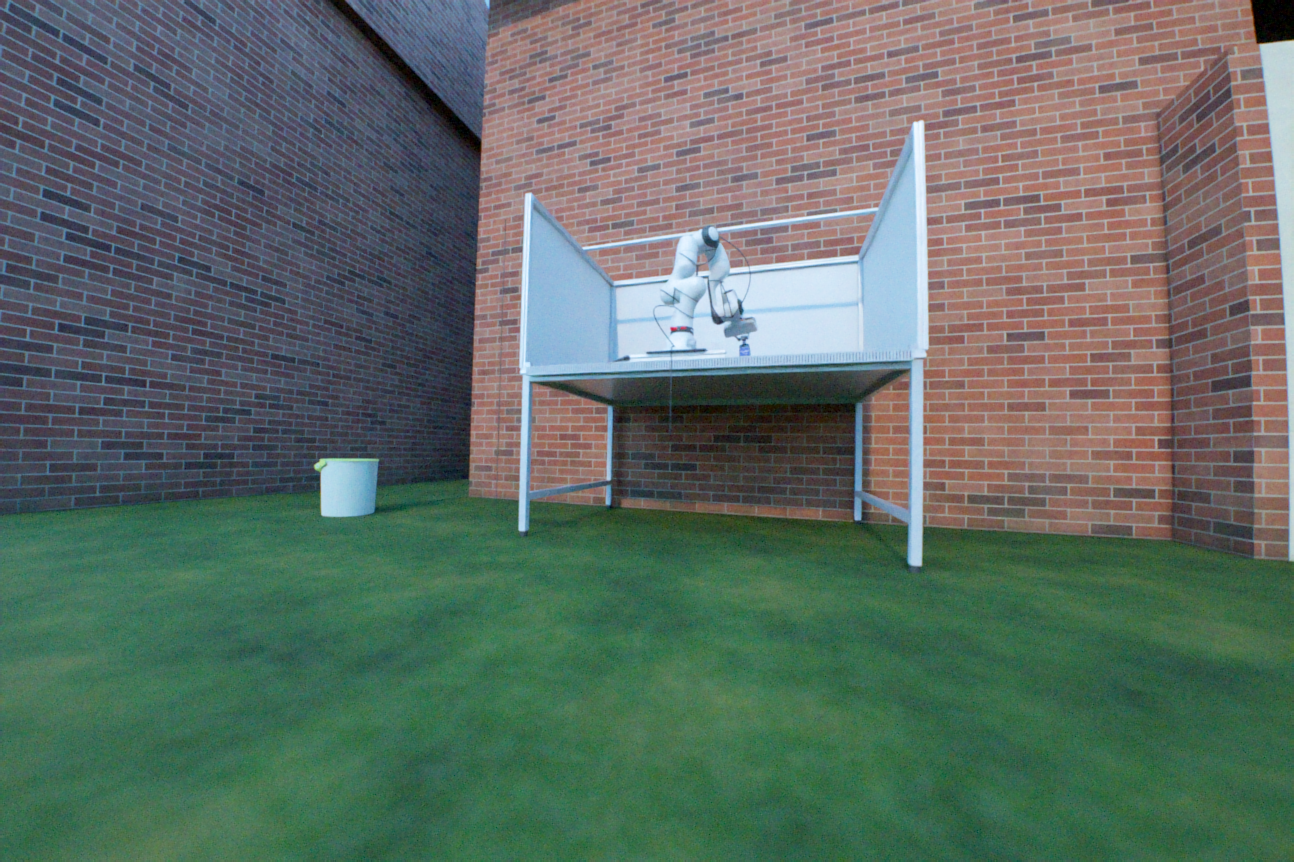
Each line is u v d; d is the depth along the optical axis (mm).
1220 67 1981
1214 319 2081
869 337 2663
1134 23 2430
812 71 3060
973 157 2712
